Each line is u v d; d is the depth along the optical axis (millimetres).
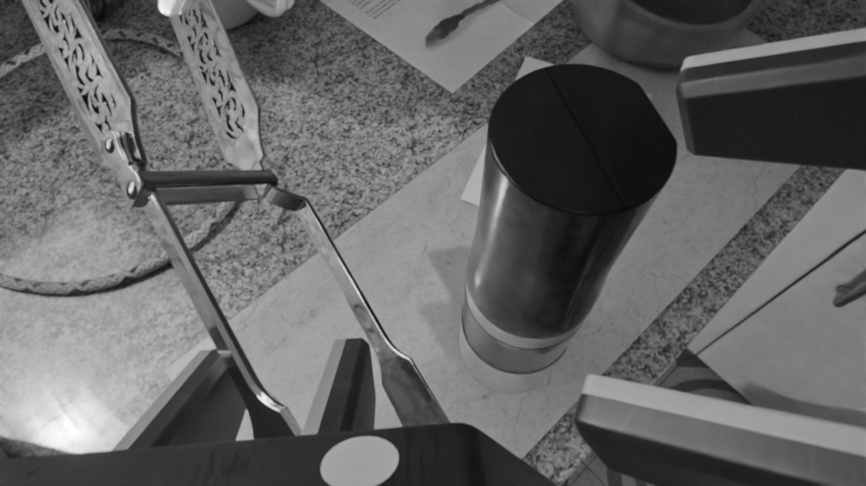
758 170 423
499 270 218
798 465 65
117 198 415
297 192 417
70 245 398
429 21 496
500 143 173
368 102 455
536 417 342
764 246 397
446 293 379
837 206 702
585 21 458
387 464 81
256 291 382
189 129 443
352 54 479
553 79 185
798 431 67
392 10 502
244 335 366
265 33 490
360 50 481
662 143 173
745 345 1014
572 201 164
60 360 361
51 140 439
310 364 357
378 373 355
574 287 211
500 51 480
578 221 166
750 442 69
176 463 84
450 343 363
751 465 67
